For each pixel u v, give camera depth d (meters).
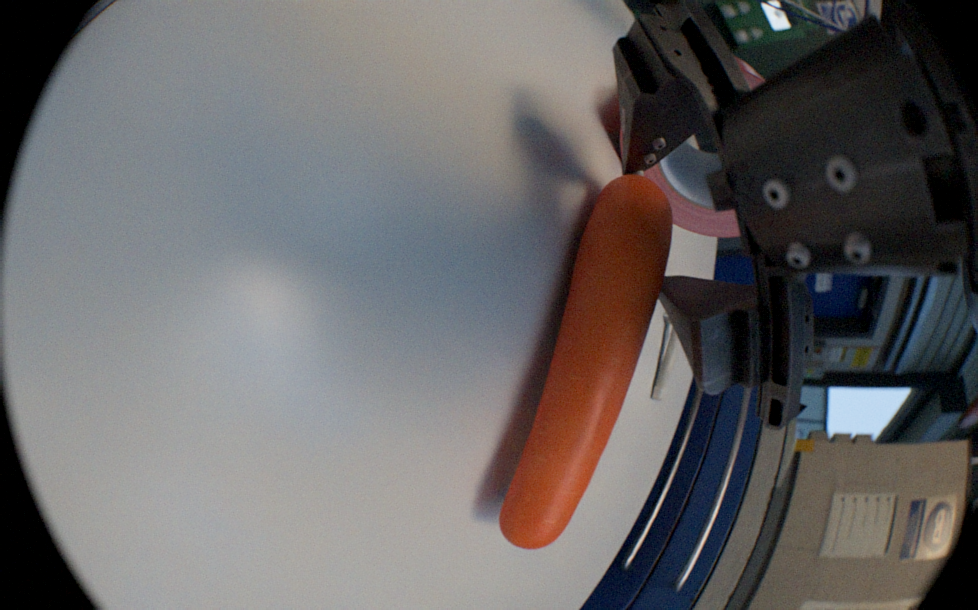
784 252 0.051
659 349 0.232
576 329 0.113
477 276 0.112
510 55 0.124
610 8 0.240
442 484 0.100
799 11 0.383
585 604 0.242
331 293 0.078
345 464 0.077
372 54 0.078
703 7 0.737
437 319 0.101
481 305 0.113
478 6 0.109
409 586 0.084
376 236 0.087
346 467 0.077
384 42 0.080
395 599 0.079
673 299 0.110
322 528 0.068
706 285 0.116
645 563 0.252
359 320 0.083
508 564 0.121
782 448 0.247
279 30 0.052
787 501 0.485
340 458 0.076
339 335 0.079
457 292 0.106
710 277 0.391
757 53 0.750
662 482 0.330
